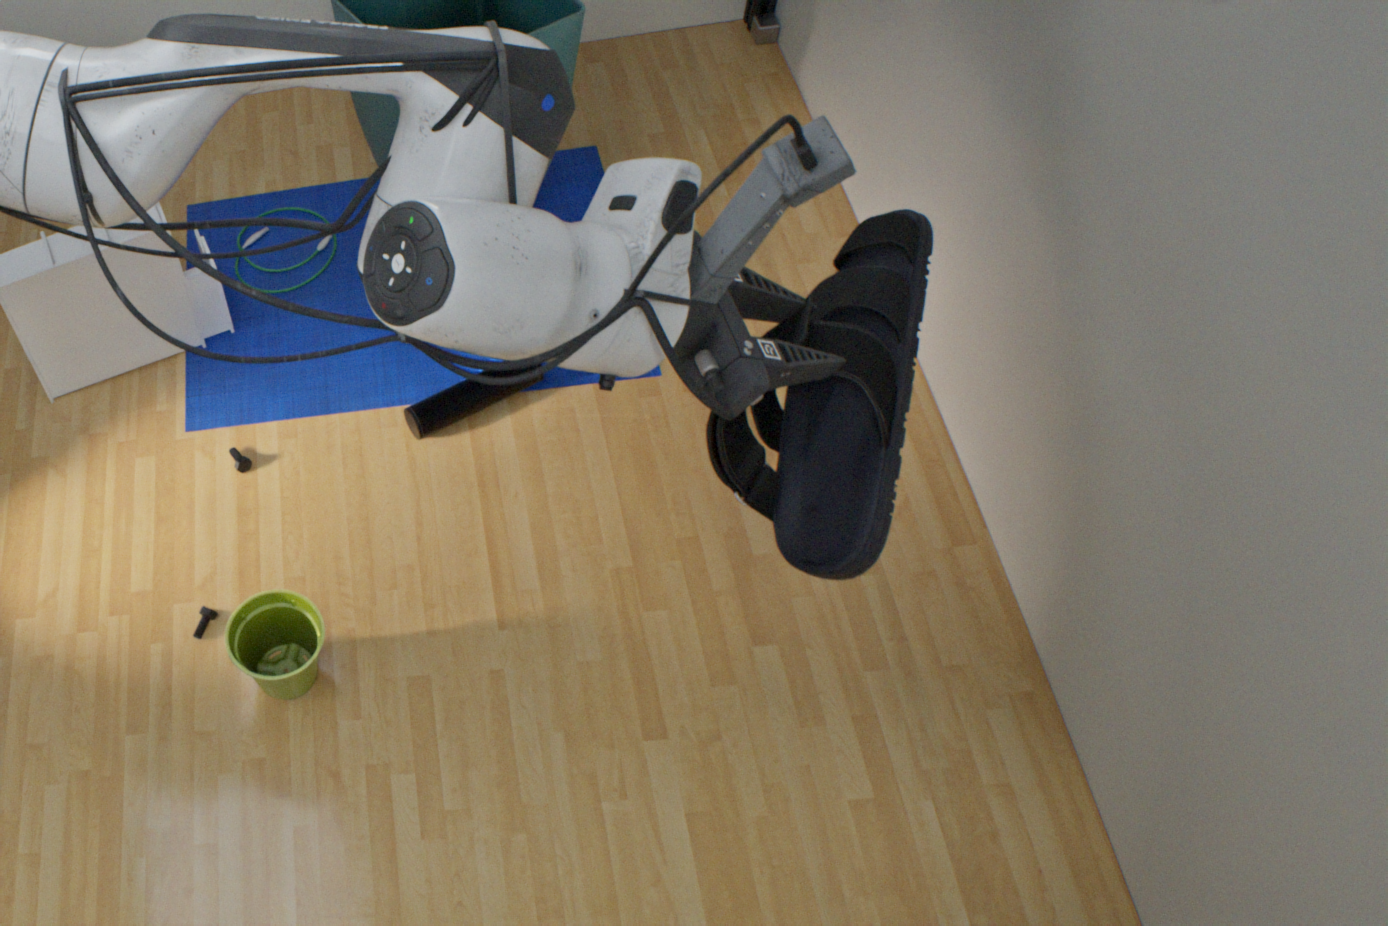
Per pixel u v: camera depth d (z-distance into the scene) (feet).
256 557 3.976
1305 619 2.194
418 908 3.265
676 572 3.617
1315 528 2.147
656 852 3.199
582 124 4.715
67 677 3.893
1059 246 2.914
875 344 2.446
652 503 3.759
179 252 2.227
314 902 3.337
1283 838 2.302
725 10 4.815
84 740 3.760
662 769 3.314
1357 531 2.044
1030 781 3.066
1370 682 2.044
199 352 2.231
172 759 3.662
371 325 2.276
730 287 2.380
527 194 2.234
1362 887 2.098
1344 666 2.104
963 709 3.205
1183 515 2.539
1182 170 2.413
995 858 2.988
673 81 4.738
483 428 4.049
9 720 3.856
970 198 3.339
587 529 3.762
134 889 3.471
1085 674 2.998
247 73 2.194
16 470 4.396
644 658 3.497
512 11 4.112
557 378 4.086
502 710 3.512
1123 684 2.830
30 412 4.531
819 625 3.427
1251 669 2.361
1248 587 2.349
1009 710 3.174
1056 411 3.017
